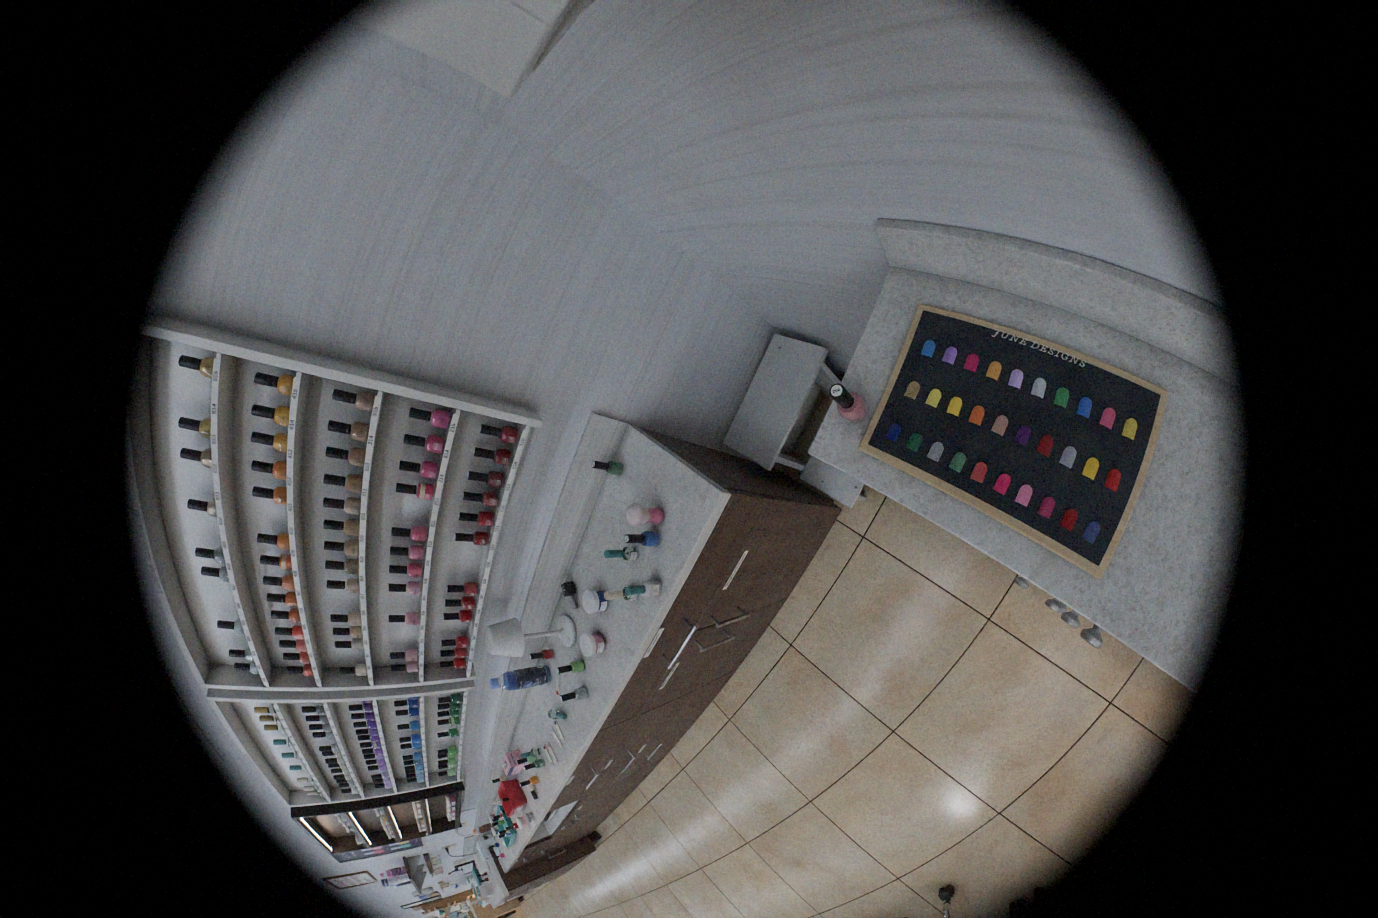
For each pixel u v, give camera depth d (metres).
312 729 0.465
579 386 0.708
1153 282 0.116
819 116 0.212
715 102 0.242
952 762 0.724
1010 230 0.206
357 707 0.559
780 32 0.139
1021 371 0.251
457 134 0.340
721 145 0.310
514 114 0.332
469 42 0.058
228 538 0.281
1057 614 0.645
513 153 0.409
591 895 1.737
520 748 1.039
